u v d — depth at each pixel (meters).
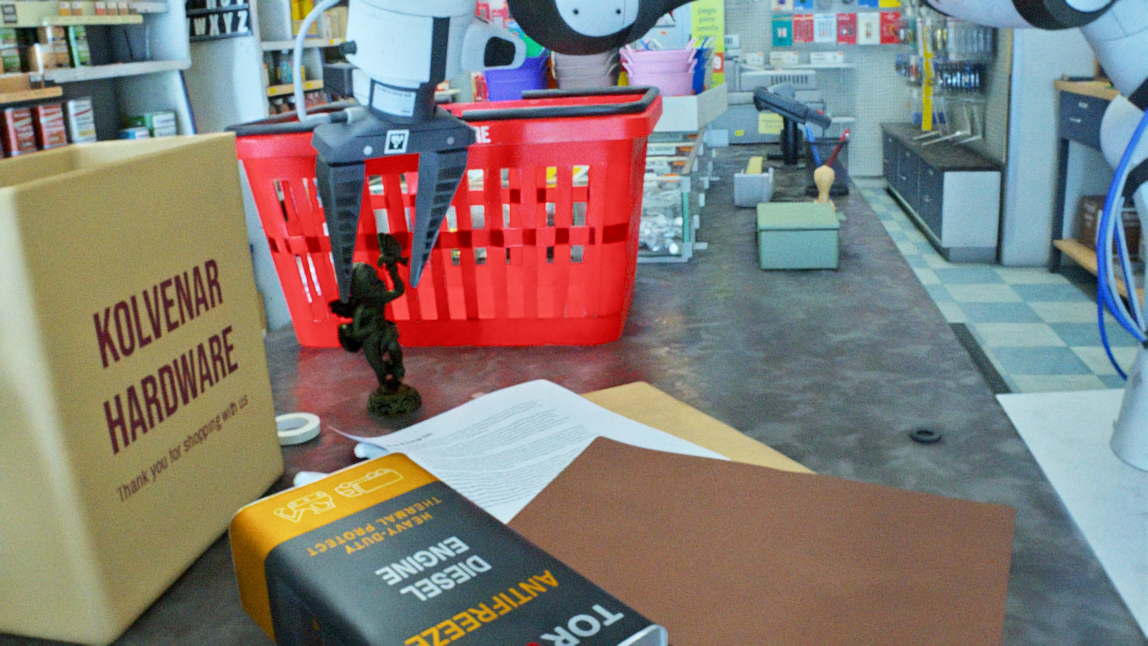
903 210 5.961
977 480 0.621
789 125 2.012
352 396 0.850
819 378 0.824
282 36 3.899
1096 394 1.127
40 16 2.542
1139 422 0.935
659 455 0.682
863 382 0.808
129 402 0.516
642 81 1.755
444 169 0.765
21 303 0.436
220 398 0.612
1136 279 3.454
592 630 0.380
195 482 0.581
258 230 3.819
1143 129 0.747
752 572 0.529
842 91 6.627
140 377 0.527
